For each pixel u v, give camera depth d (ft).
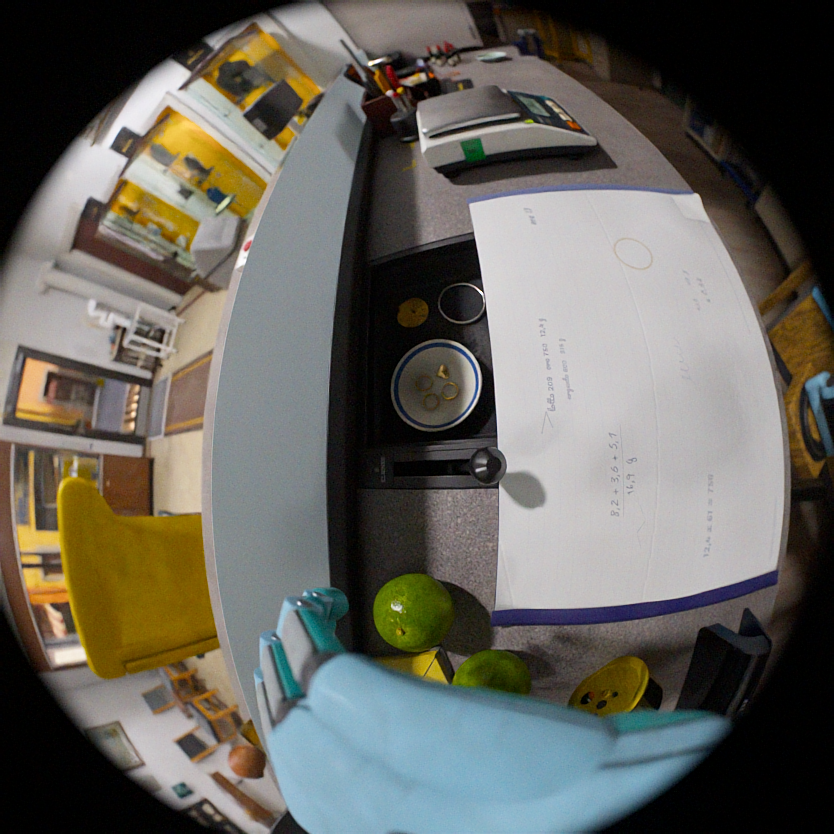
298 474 0.850
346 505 0.934
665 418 0.611
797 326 0.468
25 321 3.544
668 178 0.583
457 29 0.901
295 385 0.863
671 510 0.572
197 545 3.041
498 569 0.762
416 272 1.150
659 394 0.625
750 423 0.459
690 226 0.551
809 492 0.615
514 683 0.536
